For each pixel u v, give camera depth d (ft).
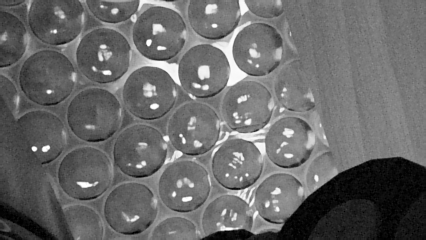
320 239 0.268
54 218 0.342
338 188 0.280
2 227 0.282
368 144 0.782
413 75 0.780
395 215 0.260
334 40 0.763
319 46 0.762
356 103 0.775
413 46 0.777
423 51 0.779
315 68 0.764
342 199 0.276
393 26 0.771
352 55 0.768
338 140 0.777
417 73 0.781
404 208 0.259
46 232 0.312
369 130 0.781
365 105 0.777
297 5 0.753
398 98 0.781
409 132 0.787
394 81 0.778
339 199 0.277
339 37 0.764
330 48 0.764
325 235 0.268
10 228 0.285
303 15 0.756
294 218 0.283
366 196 0.271
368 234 0.258
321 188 0.285
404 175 0.267
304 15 0.756
